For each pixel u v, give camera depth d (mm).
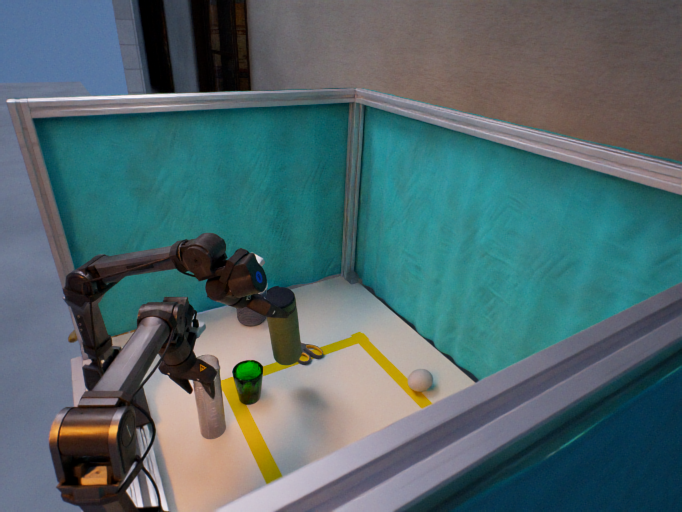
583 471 256
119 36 5741
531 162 1001
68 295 885
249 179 1446
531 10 1002
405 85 1404
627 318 320
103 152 1188
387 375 1307
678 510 606
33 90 11594
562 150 882
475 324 1265
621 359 279
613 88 893
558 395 249
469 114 1100
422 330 1474
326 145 1540
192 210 1380
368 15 1482
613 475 302
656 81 828
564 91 979
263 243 1573
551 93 1005
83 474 570
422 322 1466
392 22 1392
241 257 824
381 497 190
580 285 960
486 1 1094
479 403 241
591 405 260
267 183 1479
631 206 832
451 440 229
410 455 220
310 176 1553
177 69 3683
